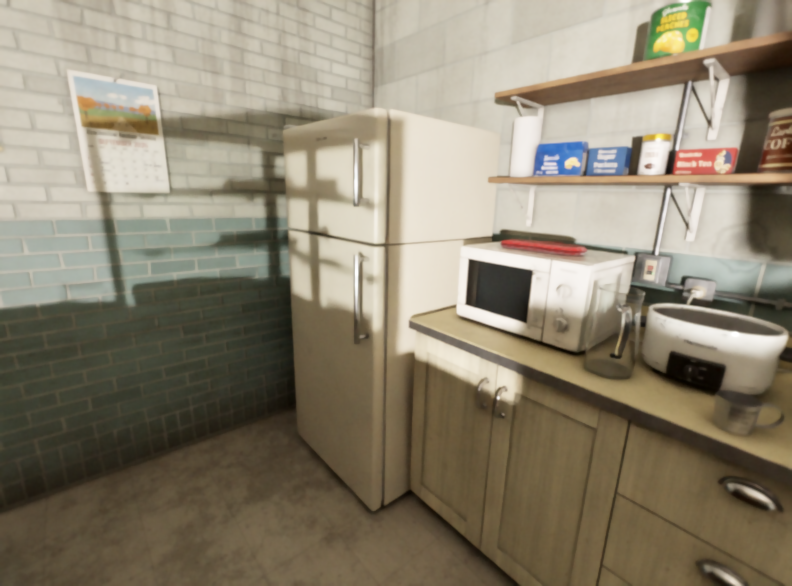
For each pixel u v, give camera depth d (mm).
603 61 1418
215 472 1916
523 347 1246
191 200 1877
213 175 1919
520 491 1248
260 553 1497
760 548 789
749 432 806
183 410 2061
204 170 1887
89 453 1812
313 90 2167
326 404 1841
